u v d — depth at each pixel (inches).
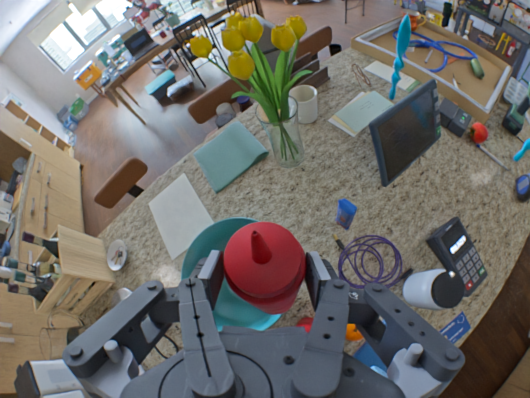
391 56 24.96
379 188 19.63
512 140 16.46
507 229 13.54
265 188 22.89
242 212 22.40
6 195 47.84
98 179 92.23
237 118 28.67
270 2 140.25
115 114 117.72
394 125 15.59
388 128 15.49
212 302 4.10
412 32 28.50
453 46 25.44
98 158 100.92
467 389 24.89
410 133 16.72
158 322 3.36
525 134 15.92
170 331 18.64
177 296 3.55
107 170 92.61
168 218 24.59
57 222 62.25
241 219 17.76
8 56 71.43
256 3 76.93
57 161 80.23
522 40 27.29
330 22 101.25
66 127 133.04
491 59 21.38
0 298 24.58
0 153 50.68
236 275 4.57
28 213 49.28
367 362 13.15
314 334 2.32
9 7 29.82
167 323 3.47
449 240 13.62
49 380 7.41
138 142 93.56
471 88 21.01
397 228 17.60
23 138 60.00
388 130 15.58
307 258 5.21
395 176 18.43
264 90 16.79
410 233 17.04
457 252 13.20
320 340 2.21
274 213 21.45
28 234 14.90
